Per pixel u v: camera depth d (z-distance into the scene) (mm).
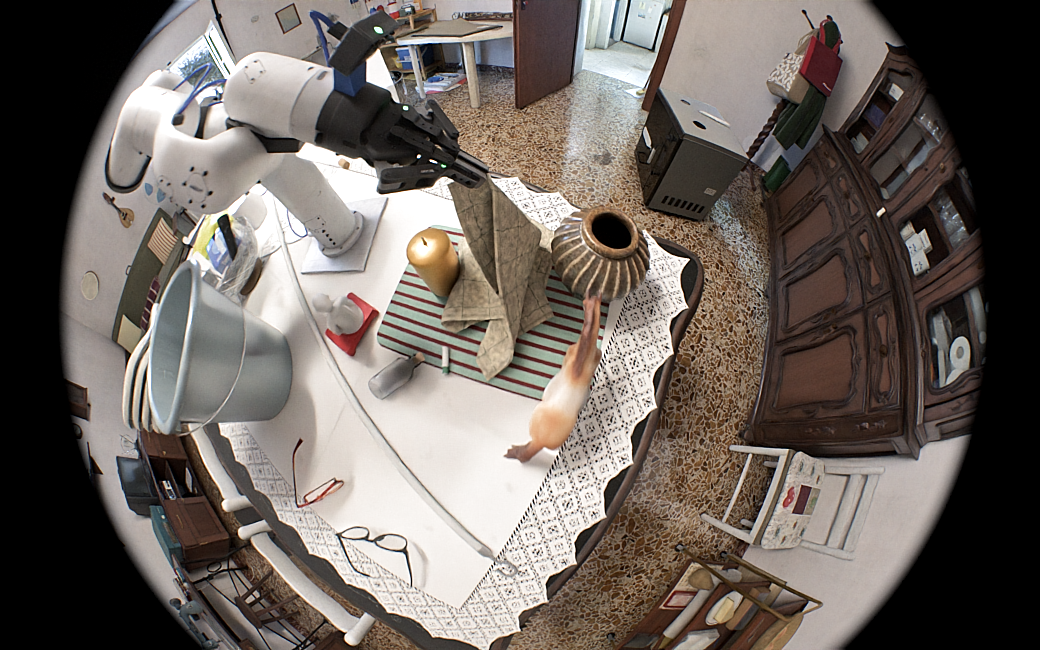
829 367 603
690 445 1048
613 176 1609
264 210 536
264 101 102
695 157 1037
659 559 839
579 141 1740
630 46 2969
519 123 1822
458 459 360
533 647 638
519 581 284
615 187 1572
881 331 345
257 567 603
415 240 355
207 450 335
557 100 1979
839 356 560
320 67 120
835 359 579
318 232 410
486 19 1422
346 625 205
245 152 120
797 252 1031
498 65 2187
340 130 154
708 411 1101
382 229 502
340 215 427
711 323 1259
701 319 1268
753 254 1426
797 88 651
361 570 270
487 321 431
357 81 134
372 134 176
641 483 1000
